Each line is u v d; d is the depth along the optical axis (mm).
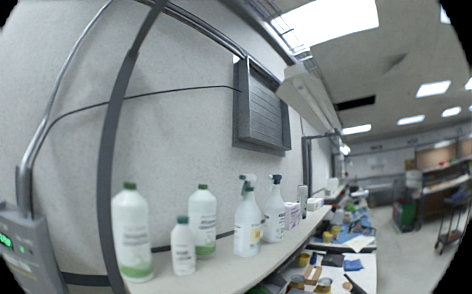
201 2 669
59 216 202
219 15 766
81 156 285
